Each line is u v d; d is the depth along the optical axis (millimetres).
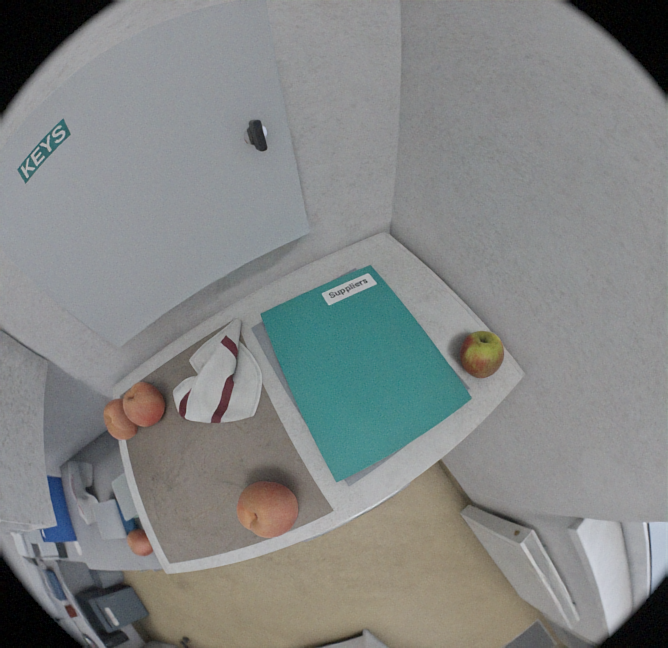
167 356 383
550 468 327
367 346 354
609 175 77
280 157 199
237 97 119
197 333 403
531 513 424
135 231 163
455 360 344
